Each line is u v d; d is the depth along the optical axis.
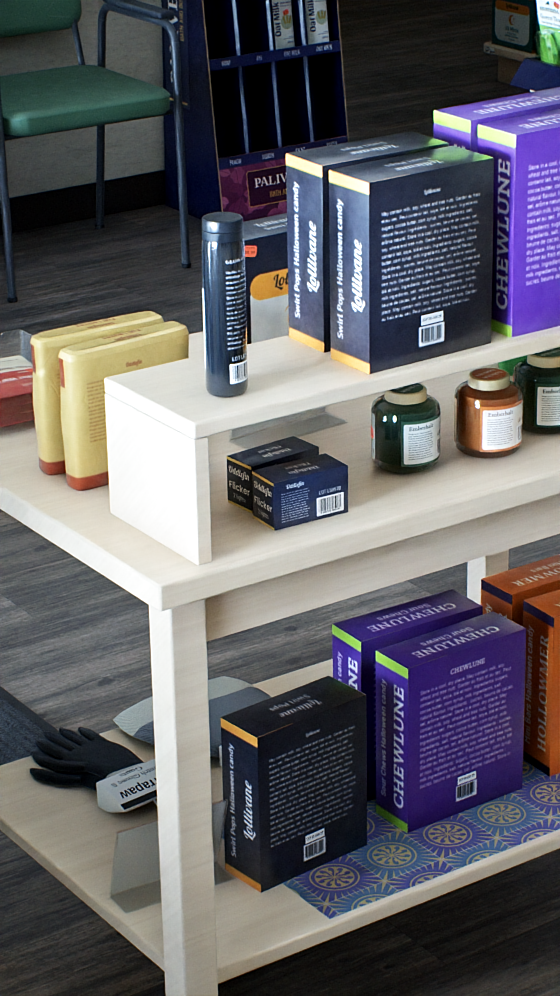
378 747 2.988
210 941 2.657
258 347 2.632
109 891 2.864
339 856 2.927
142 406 2.491
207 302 2.445
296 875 2.887
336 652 3.022
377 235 2.490
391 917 3.244
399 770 2.961
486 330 2.622
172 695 2.520
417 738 2.939
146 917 2.809
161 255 6.230
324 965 3.138
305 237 2.589
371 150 2.589
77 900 3.297
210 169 6.447
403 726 2.930
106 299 5.880
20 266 6.157
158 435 2.476
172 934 2.651
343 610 4.168
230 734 2.818
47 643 4.063
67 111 5.772
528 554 4.382
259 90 6.540
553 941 3.183
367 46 8.704
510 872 3.348
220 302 2.438
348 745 2.880
